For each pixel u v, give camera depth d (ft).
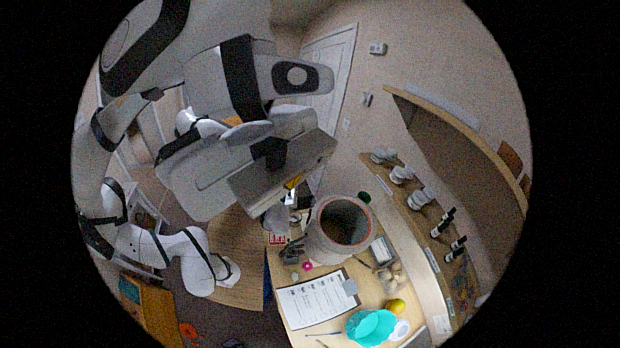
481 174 0.494
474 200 0.560
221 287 1.268
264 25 0.198
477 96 0.381
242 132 0.403
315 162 0.323
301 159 0.298
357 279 1.372
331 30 2.822
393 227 1.883
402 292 1.020
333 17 2.458
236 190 0.225
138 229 0.435
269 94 0.261
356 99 2.676
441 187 1.083
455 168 0.879
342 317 0.880
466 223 0.606
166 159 0.247
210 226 2.130
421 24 0.577
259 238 2.189
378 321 0.687
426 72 0.988
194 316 1.106
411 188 1.282
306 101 6.043
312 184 6.060
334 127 3.712
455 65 0.502
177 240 0.753
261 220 1.023
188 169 0.278
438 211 0.989
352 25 1.907
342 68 2.919
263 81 0.240
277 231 1.071
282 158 0.251
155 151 5.200
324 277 1.414
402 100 1.212
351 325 0.667
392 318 0.558
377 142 2.282
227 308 1.910
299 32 5.165
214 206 0.379
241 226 2.309
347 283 1.310
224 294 1.181
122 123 0.210
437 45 0.586
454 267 0.384
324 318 0.884
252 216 0.252
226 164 0.377
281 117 0.433
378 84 1.963
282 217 1.184
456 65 0.487
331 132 3.966
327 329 0.729
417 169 1.487
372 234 1.271
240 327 1.445
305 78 0.247
